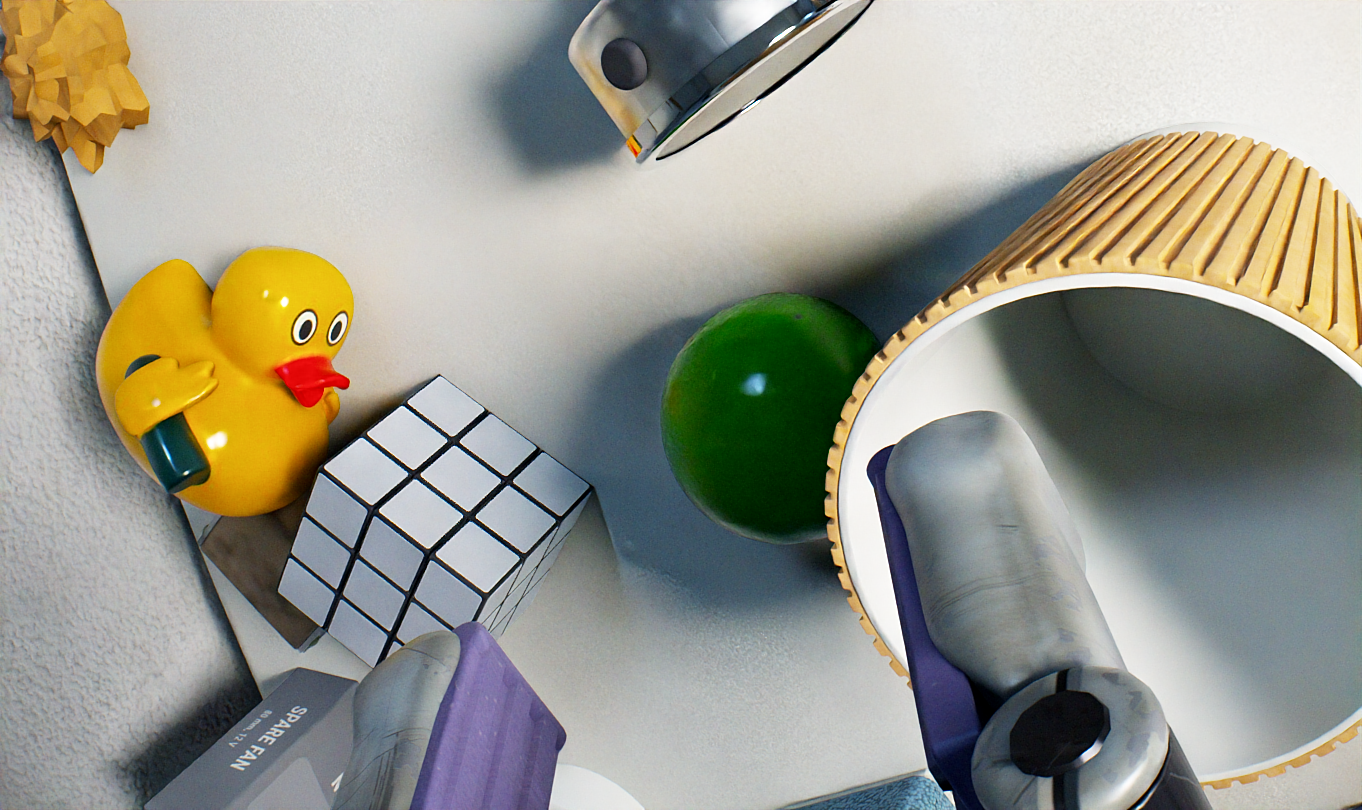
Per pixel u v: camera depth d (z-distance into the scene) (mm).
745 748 399
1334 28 287
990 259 231
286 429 387
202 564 534
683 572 390
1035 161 320
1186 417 313
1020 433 108
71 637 468
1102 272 202
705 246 360
